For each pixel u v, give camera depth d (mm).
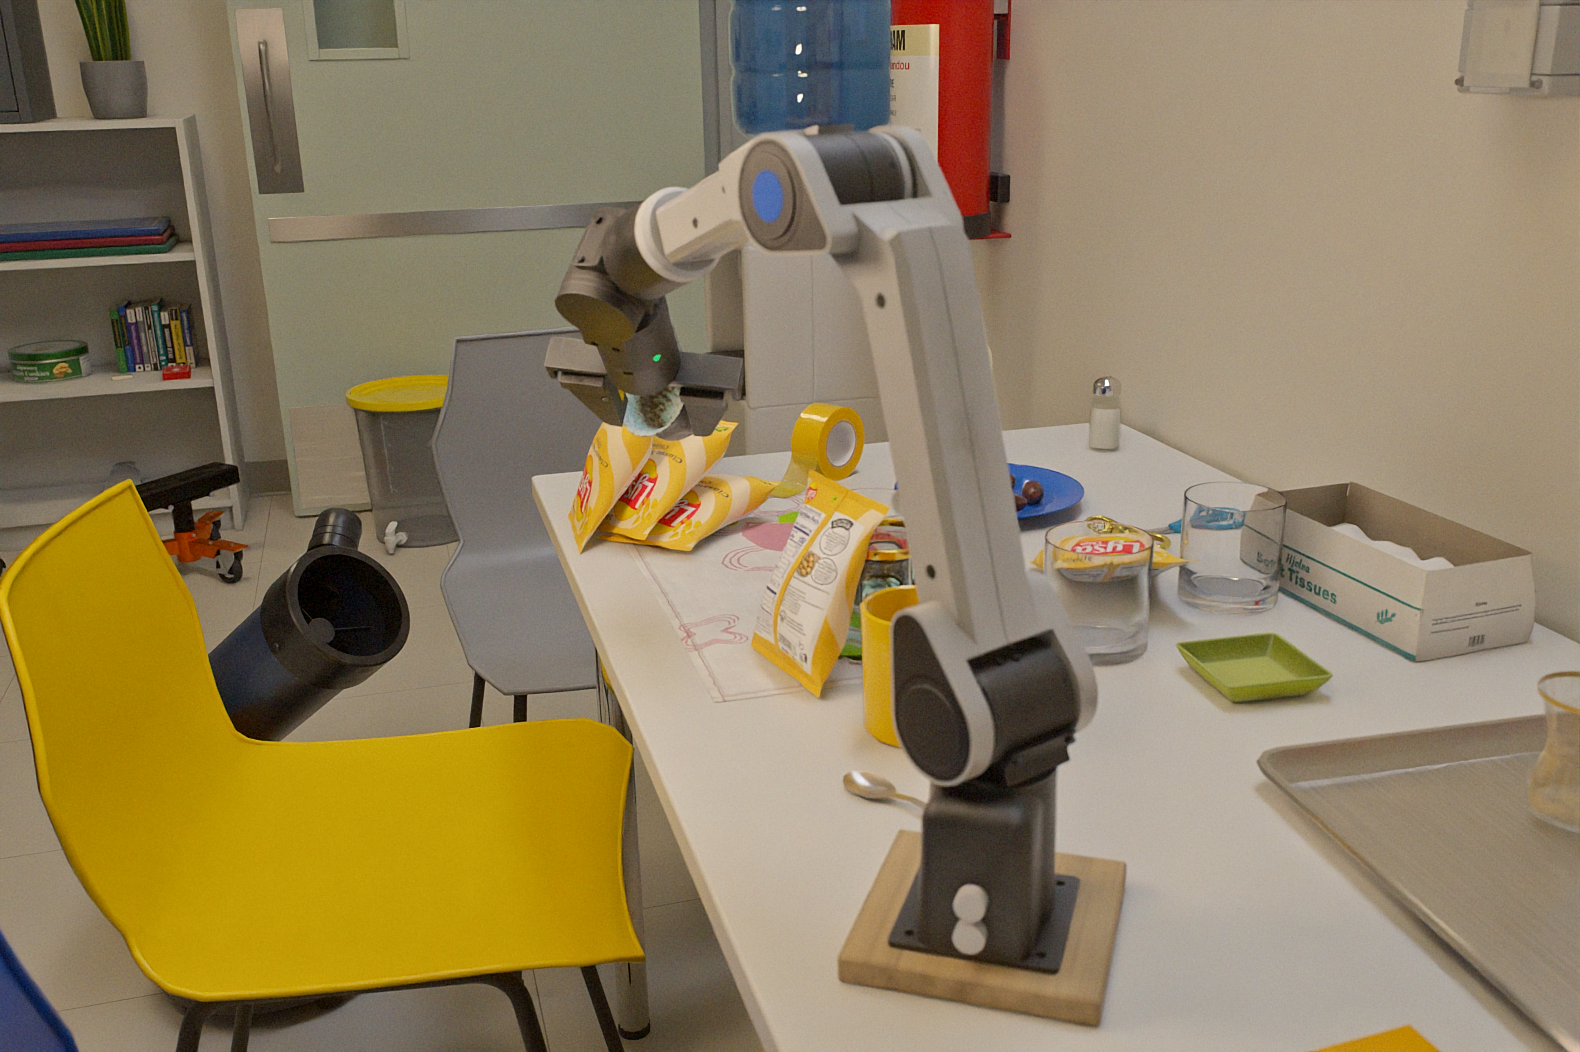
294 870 1409
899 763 995
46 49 3667
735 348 2614
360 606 1849
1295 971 766
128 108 3571
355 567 1804
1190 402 1715
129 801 1338
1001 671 737
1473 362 1264
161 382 3693
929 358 719
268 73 3528
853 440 1645
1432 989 750
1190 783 961
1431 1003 739
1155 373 1785
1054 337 2041
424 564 3568
